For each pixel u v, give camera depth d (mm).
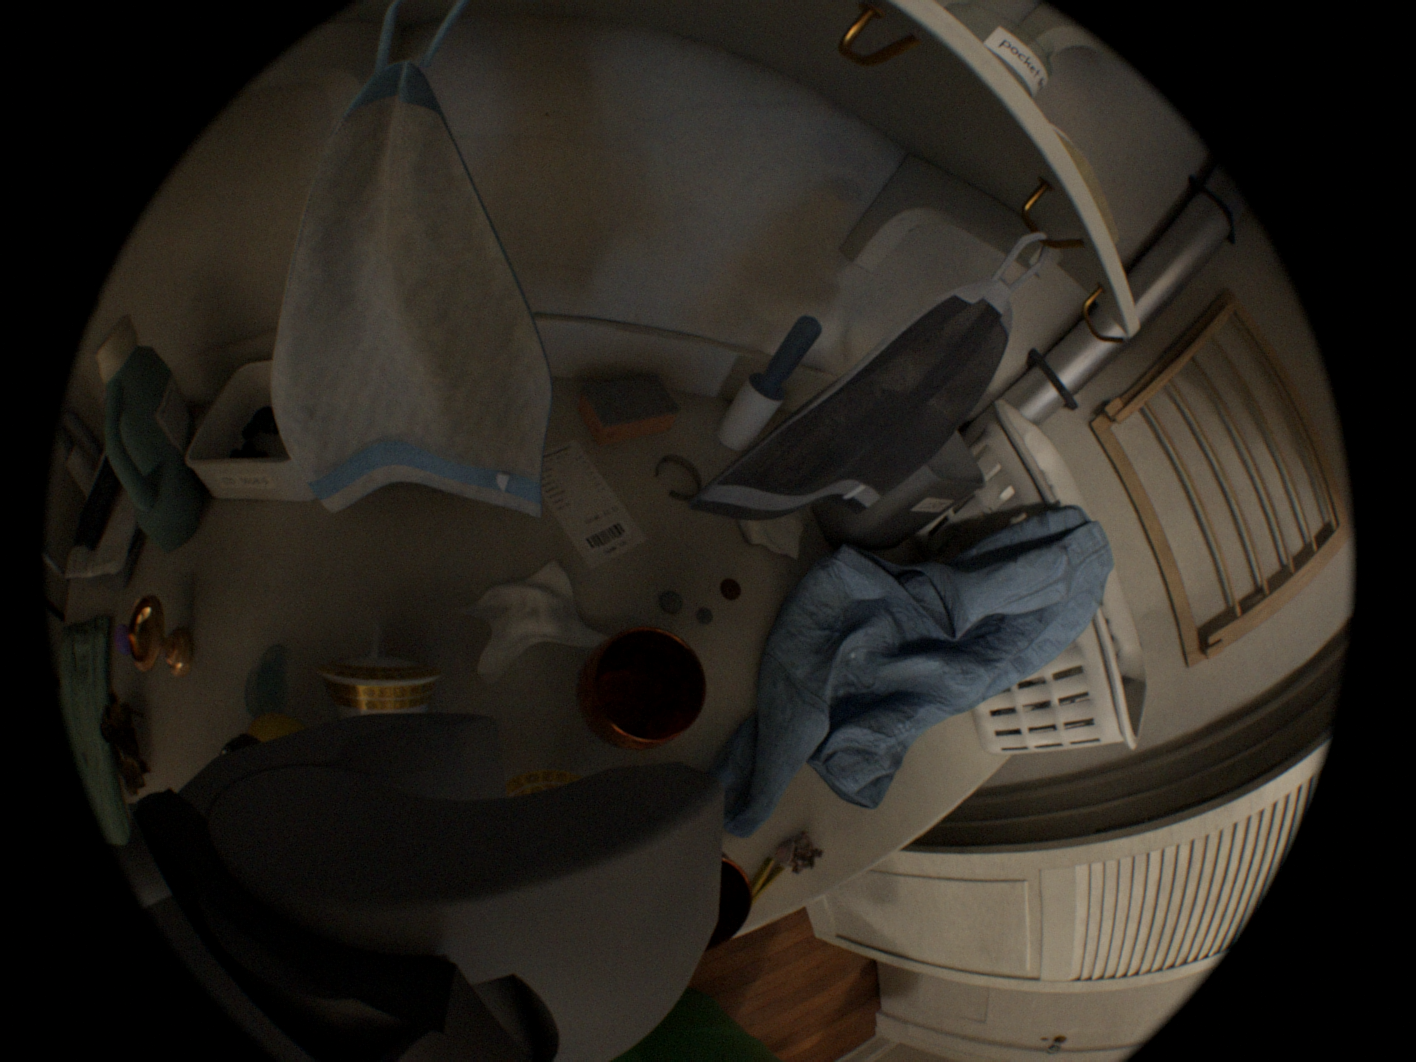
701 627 404
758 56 137
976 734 494
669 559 425
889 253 385
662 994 58
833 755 350
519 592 337
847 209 328
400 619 289
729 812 313
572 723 315
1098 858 293
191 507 172
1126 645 444
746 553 469
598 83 164
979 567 364
